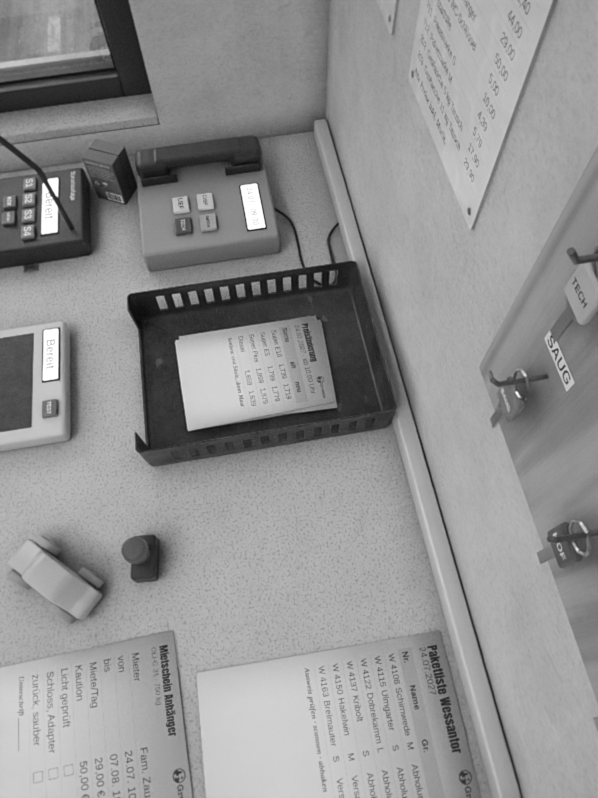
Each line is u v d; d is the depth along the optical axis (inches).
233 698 26.78
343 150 38.40
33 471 31.78
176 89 38.73
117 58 38.72
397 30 24.20
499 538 22.20
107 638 28.03
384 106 27.79
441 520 29.05
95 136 40.76
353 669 27.29
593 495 14.01
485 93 17.20
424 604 28.62
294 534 30.18
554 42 13.60
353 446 32.28
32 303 36.65
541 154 14.98
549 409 15.49
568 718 18.68
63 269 37.81
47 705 26.67
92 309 36.41
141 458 32.06
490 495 22.42
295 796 25.06
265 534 30.19
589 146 12.98
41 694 26.88
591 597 14.85
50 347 33.73
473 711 25.84
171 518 30.59
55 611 27.38
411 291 28.41
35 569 27.10
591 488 14.05
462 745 25.85
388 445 32.29
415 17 21.97
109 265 37.91
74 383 34.13
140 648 27.76
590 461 13.91
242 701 26.72
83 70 39.85
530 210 16.01
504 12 15.35
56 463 31.97
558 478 15.60
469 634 26.71
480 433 22.43
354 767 25.52
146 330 35.51
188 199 38.00
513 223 17.09
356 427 31.67
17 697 26.83
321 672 27.25
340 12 33.13
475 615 26.61
